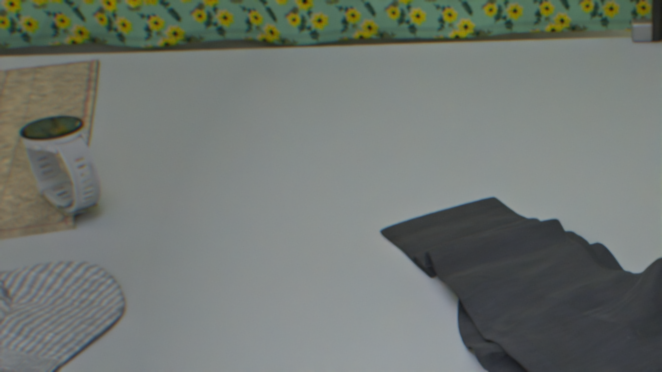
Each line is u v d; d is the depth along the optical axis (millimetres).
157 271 821
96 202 888
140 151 987
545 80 1104
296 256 836
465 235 846
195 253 842
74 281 791
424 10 1190
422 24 1198
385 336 749
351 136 1006
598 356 708
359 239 855
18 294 776
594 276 771
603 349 709
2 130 1018
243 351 737
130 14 1178
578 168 947
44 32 1199
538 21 1210
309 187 926
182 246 850
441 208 893
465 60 1151
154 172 953
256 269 821
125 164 967
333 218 883
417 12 1192
